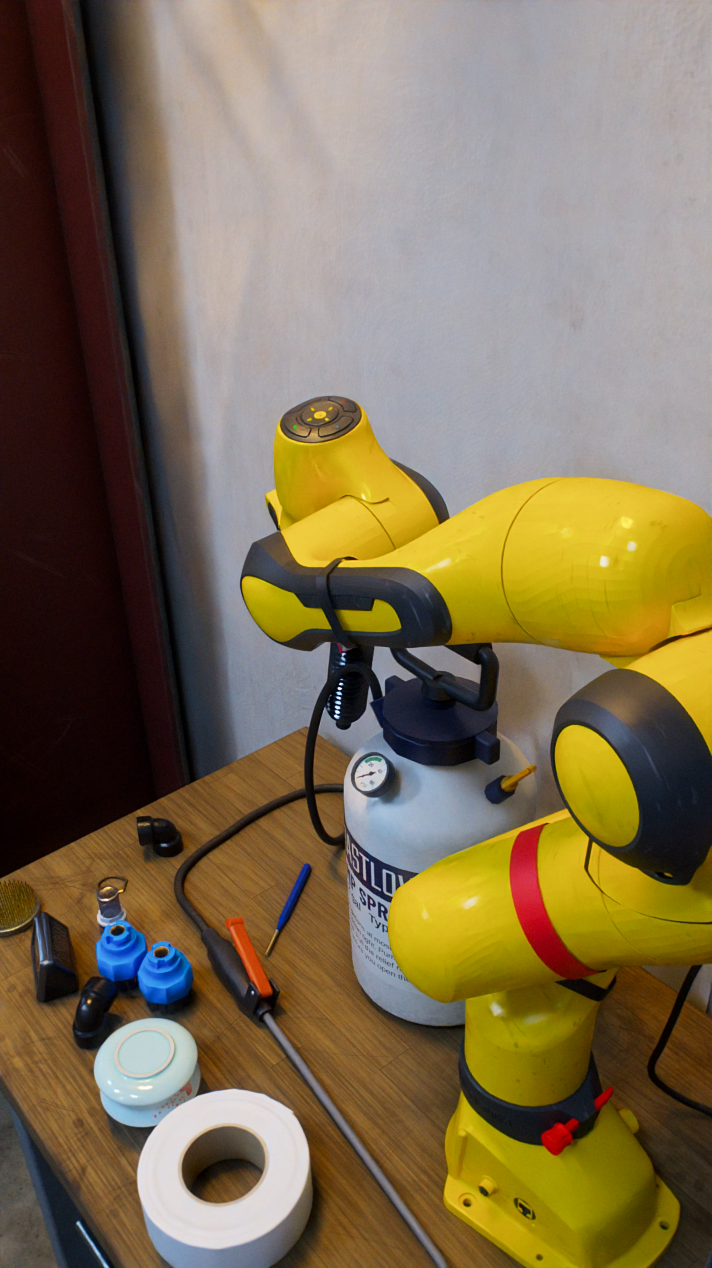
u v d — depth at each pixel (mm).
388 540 904
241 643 1838
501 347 1143
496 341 1145
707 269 926
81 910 1380
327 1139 1101
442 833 1062
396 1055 1181
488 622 734
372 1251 1005
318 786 1547
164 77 1435
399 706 1095
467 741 1056
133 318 1725
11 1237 1985
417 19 1075
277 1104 1076
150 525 1913
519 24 985
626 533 622
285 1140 1043
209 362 1599
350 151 1211
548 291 1068
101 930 1316
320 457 921
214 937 1295
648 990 1240
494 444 1201
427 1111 1123
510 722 1352
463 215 1119
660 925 670
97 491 1696
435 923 832
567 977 804
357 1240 1014
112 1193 1063
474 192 1097
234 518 1704
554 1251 987
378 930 1156
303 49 1212
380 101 1151
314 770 1595
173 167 1493
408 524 910
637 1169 987
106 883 1418
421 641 765
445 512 935
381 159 1179
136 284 1679
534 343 1106
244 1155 1080
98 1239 1057
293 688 1752
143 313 1693
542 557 663
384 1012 1229
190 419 1701
